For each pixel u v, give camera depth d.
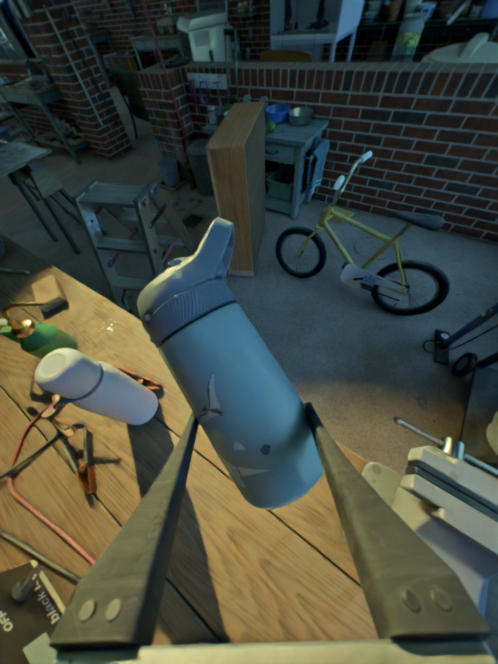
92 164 3.306
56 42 2.386
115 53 5.118
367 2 2.993
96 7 4.915
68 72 2.549
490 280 1.588
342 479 0.100
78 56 2.559
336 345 1.449
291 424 0.134
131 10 4.526
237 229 1.495
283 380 0.147
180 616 0.309
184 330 0.130
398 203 1.913
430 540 0.265
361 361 1.379
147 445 0.425
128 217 1.488
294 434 0.133
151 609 0.076
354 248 1.883
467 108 1.361
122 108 4.607
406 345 1.403
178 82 2.106
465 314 1.472
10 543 0.369
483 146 1.437
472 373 1.279
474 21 2.486
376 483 0.351
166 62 2.118
